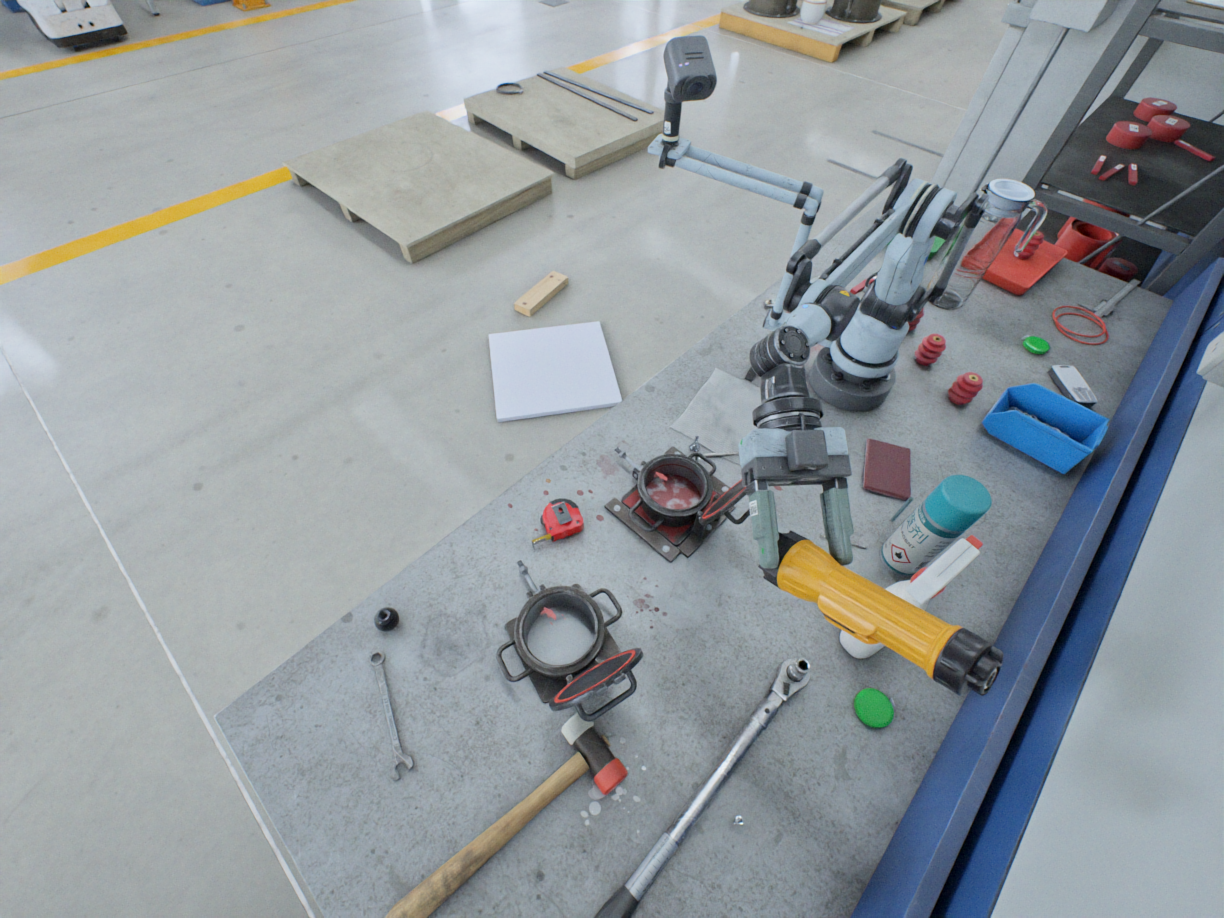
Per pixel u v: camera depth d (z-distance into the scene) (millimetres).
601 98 3633
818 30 4525
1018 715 633
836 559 525
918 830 613
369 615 812
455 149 3197
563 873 633
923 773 701
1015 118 2386
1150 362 1107
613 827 661
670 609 826
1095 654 618
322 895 618
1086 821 452
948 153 2819
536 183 2998
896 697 756
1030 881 461
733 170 926
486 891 622
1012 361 1168
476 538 892
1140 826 402
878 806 678
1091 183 1482
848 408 1068
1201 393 870
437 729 722
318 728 720
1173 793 397
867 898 608
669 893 624
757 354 576
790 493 956
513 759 702
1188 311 1121
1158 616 560
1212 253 1453
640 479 901
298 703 738
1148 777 427
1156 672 503
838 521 520
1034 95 2422
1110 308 1277
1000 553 892
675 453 993
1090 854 425
